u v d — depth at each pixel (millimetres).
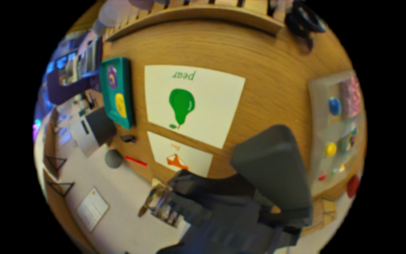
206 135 141
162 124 163
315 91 55
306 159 96
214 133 135
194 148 165
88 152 162
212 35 72
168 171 253
